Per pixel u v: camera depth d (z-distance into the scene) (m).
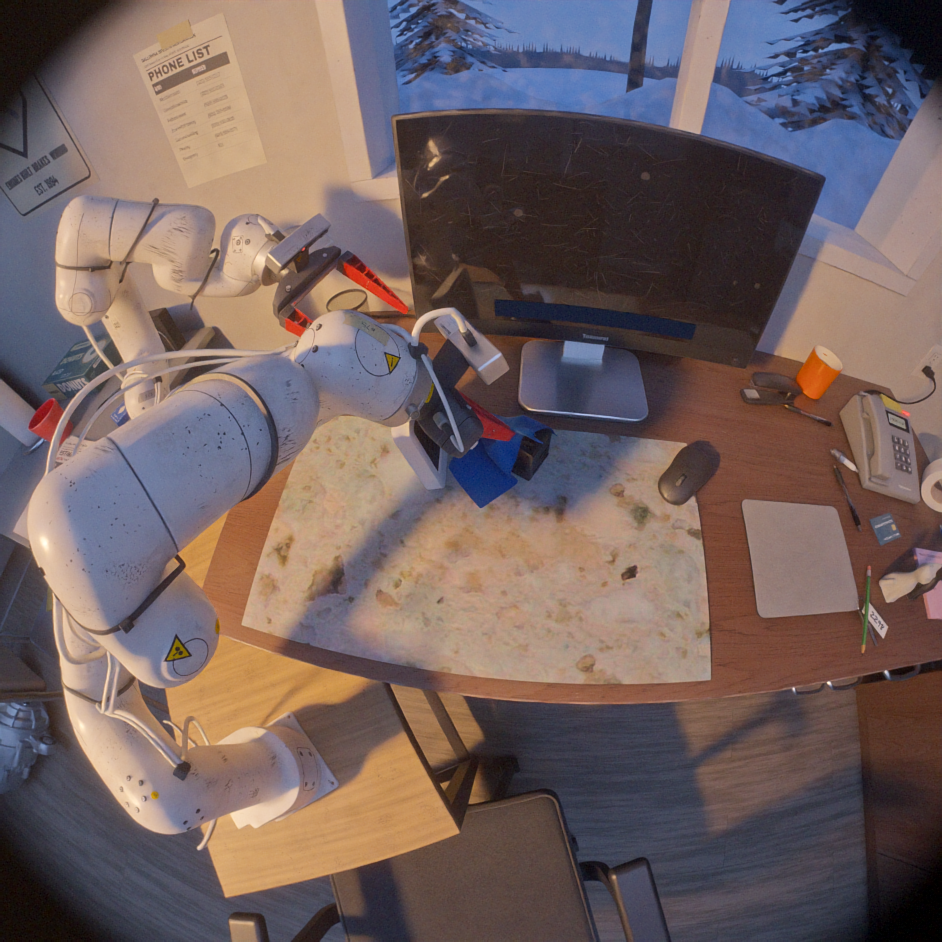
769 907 0.567
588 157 0.341
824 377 0.597
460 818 0.413
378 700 0.474
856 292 0.538
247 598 0.476
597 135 0.317
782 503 0.524
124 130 0.390
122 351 0.455
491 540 0.516
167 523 0.152
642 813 0.812
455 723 1.002
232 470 0.186
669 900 0.640
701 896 0.630
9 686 0.375
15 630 1.021
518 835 0.501
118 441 0.139
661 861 0.716
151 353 0.483
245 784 0.276
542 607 0.466
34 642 0.598
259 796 0.294
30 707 0.742
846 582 0.441
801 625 0.422
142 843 0.673
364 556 0.507
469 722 1.003
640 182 0.354
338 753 0.429
